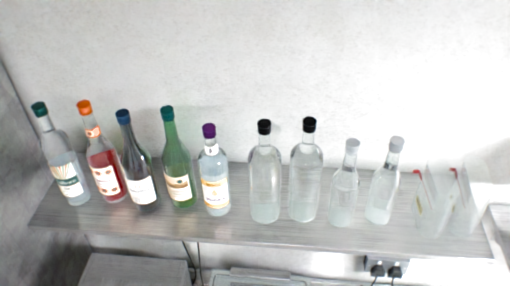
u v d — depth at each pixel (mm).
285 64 1077
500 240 1247
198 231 1143
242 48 1059
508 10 928
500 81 1046
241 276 1449
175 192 1156
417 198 1126
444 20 958
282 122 1204
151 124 1261
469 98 1088
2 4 1046
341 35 1008
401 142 979
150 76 1145
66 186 1160
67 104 1242
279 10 983
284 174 1284
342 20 983
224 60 1088
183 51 1082
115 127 1284
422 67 1042
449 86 1070
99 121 1274
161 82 1154
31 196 1312
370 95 1113
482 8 931
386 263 1537
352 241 1109
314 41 1026
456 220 1150
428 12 949
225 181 1103
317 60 1060
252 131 1238
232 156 1315
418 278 1656
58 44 1107
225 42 1053
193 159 1342
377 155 1250
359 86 1098
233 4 984
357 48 1026
